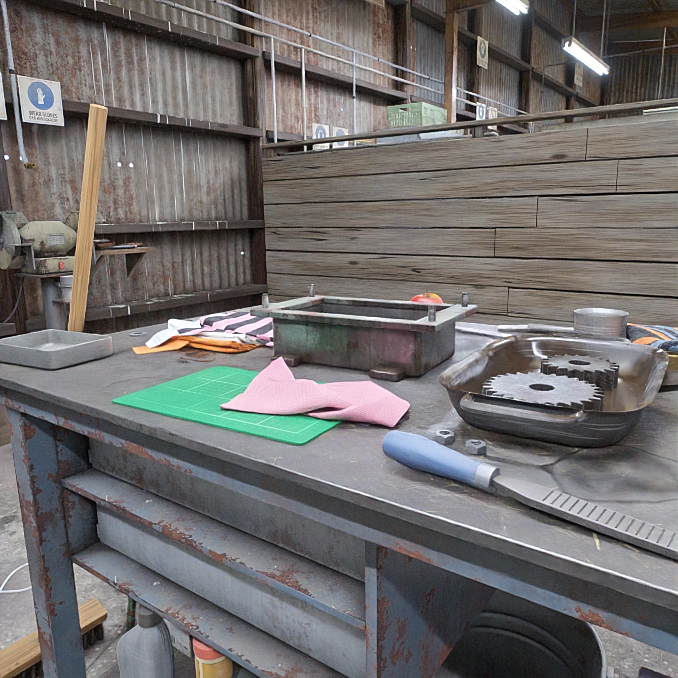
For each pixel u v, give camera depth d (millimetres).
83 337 938
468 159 3121
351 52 4877
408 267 3452
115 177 3297
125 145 3321
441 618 719
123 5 3223
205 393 699
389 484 463
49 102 2800
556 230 2919
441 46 6109
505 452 521
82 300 1007
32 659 1325
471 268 3220
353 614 609
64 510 947
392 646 620
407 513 428
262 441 555
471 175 3127
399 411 591
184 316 3784
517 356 779
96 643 1495
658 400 655
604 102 11174
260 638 768
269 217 4026
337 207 3676
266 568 690
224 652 753
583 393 590
